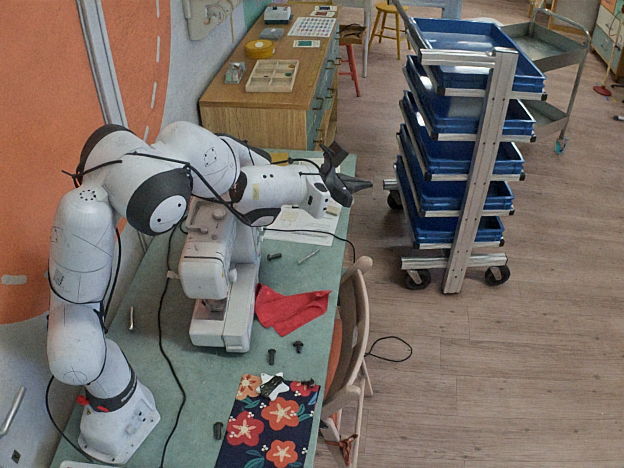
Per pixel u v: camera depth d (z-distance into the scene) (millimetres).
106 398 979
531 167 3092
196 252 1089
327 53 2354
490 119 1667
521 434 1800
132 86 1354
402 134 2391
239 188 998
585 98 3890
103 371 898
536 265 2460
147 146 753
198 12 1644
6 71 816
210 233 1133
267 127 1915
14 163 891
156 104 1535
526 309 2255
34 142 949
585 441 1750
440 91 1633
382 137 3318
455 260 2171
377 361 2074
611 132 3483
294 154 1861
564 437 1773
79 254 714
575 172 3066
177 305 1346
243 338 1178
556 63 2553
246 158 1071
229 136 969
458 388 1968
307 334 1278
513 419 1851
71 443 983
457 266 2189
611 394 1894
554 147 3280
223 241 1120
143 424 1075
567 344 2100
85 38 1069
